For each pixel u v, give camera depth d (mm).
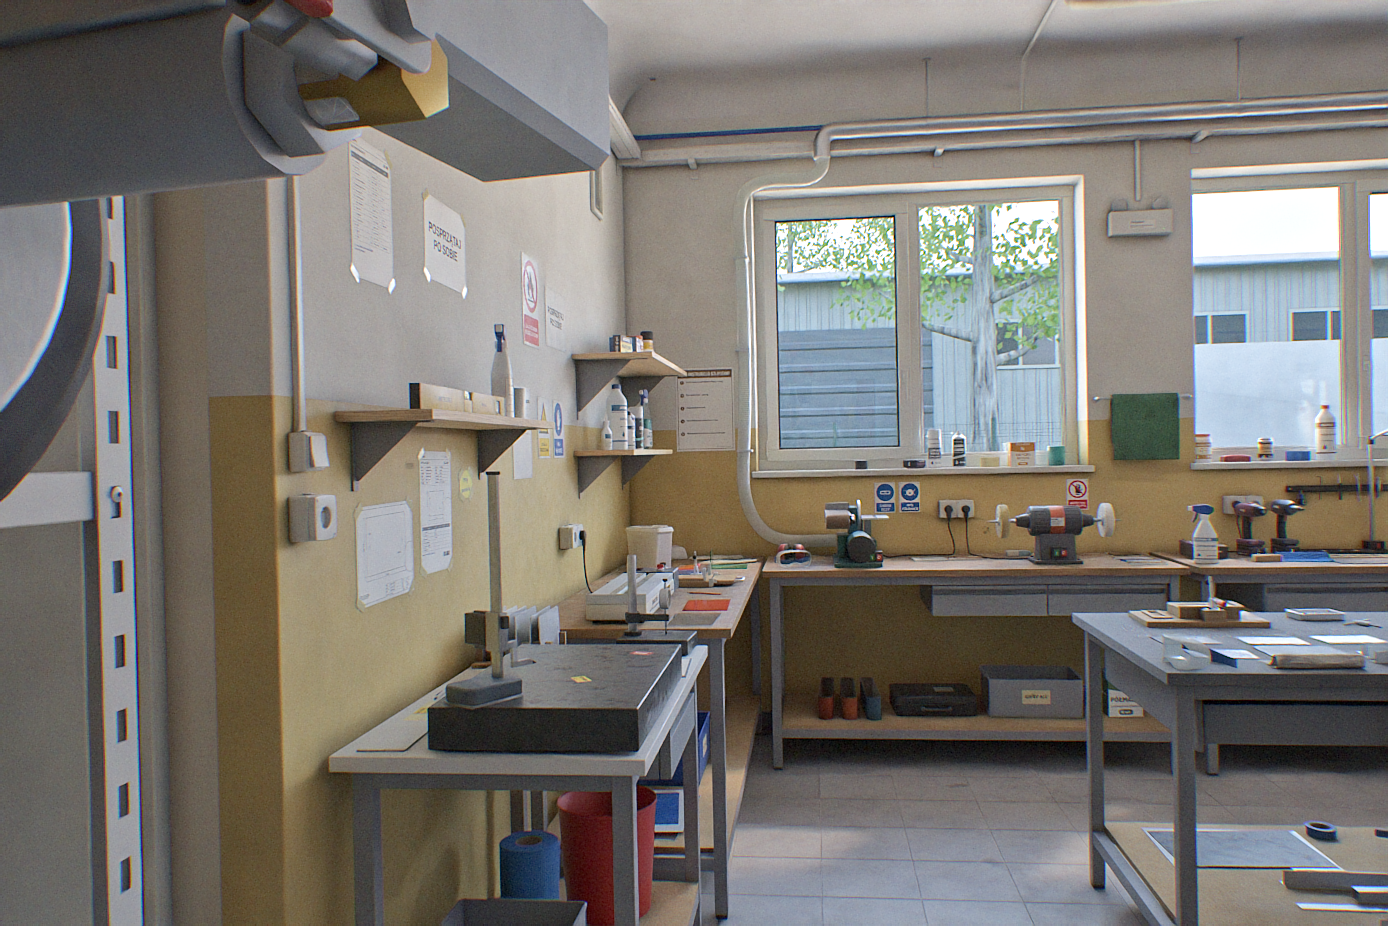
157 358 1825
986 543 5073
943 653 5103
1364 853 3012
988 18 4456
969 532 5082
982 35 4639
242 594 1817
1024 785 4279
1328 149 4876
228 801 1824
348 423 2096
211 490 1820
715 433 5212
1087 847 3613
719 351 5207
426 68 186
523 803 2961
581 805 2845
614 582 3541
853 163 5121
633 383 5054
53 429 344
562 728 1910
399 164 2385
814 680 5175
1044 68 4975
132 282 1781
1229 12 4455
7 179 228
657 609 3471
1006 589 4454
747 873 3447
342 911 2028
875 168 5109
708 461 5220
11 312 322
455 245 2748
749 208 5181
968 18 4451
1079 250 5089
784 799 4169
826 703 4610
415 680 2417
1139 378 4984
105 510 683
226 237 1811
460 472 2749
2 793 1790
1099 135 4882
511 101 327
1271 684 2417
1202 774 4376
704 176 5204
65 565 1767
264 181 1802
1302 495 4878
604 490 4634
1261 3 4372
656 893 2835
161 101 206
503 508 3126
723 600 3627
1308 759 4552
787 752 4815
